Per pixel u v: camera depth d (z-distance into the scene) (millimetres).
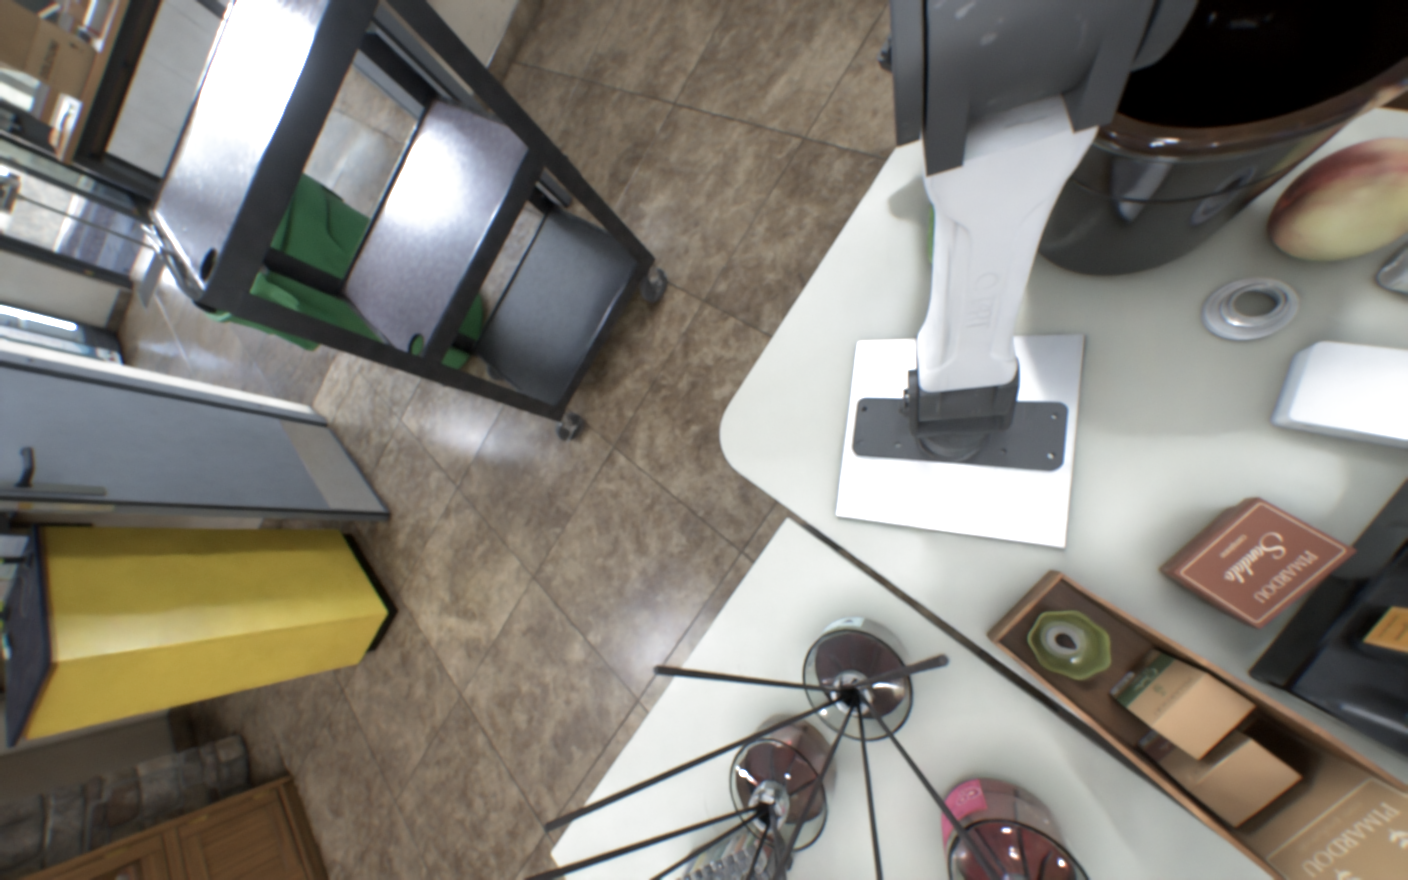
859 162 1373
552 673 1634
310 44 715
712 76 1677
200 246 838
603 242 1548
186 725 2846
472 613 1863
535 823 1578
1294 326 388
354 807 2034
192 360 3781
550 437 1799
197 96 984
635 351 1664
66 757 2443
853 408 536
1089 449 439
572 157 1969
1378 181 326
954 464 481
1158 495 412
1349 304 375
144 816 2120
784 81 1533
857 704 391
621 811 612
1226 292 405
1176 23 148
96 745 2548
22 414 1514
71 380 1768
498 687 1742
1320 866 264
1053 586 433
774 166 1505
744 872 471
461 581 1919
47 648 1233
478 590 1865
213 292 784
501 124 1109
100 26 2830
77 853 1931
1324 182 346
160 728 2768
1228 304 397
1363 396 350
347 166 2958
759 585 568
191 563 1694
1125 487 423
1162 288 431
